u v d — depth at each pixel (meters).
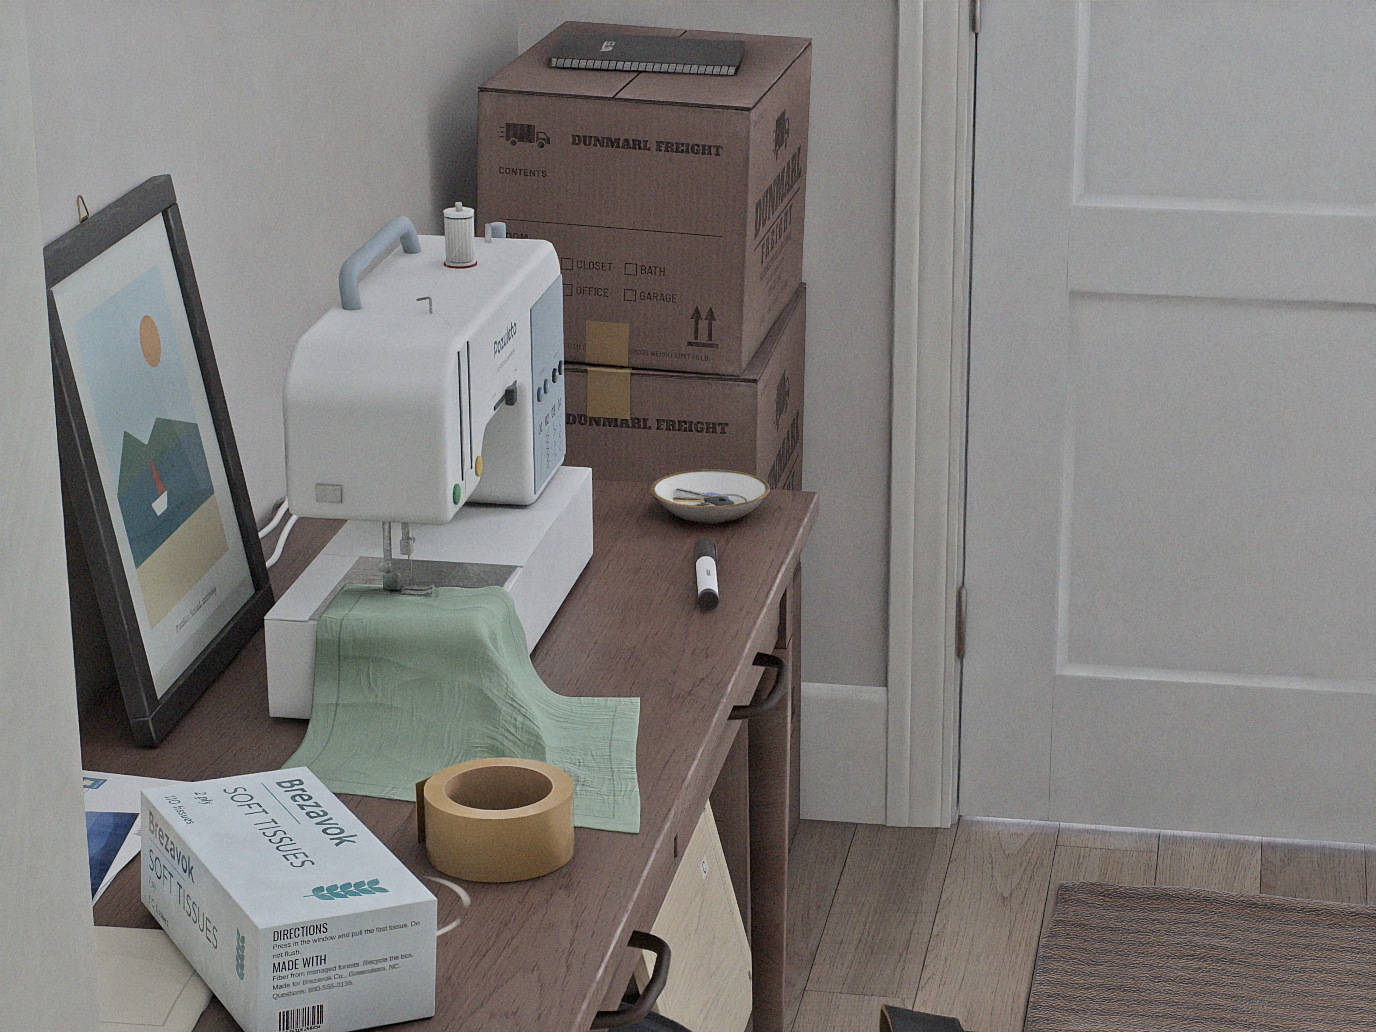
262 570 2.642
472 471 2.425
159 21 2.571
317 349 2.368
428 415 2.336
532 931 2.096
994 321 3.805
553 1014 1.986
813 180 3.789
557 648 2.581
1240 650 3.892
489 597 2.432
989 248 3.776
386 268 2.572
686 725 2.426
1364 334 3.736
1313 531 3.825
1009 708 3.964
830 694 3.989
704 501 2.887
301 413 2.354
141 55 2.535
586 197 3.391
